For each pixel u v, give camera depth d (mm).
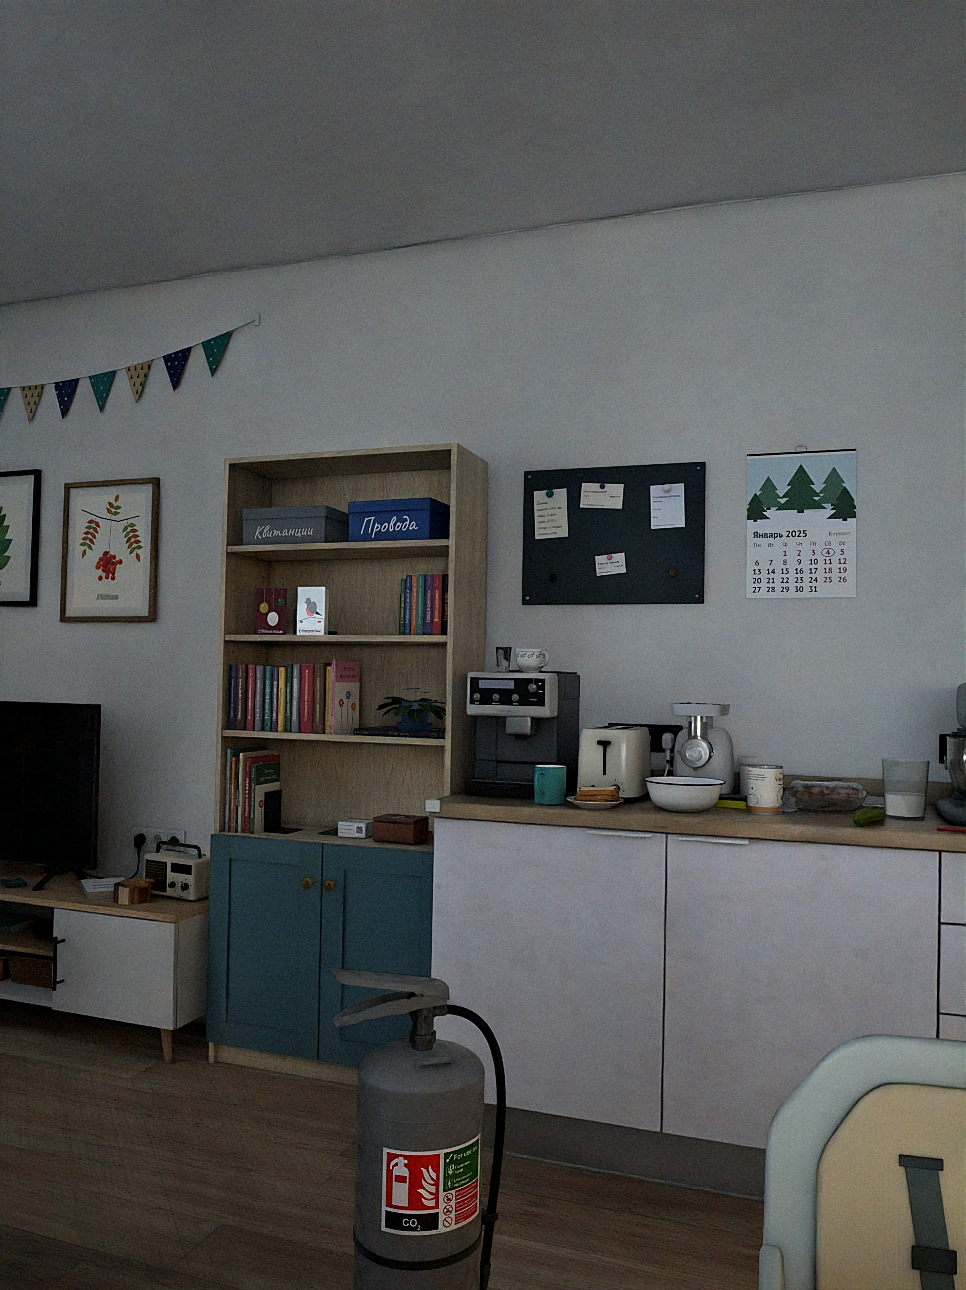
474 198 2961
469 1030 2519
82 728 3392
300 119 2550
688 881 2350
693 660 2936
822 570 2820
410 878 2875
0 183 2903
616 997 2397
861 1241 794
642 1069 2370
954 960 2152
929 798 2691
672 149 2661
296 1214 2225
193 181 2883
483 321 3197
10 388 3844
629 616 3004
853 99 2406
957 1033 2145
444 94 2428
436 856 2566
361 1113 1540
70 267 3513
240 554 3209
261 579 3334
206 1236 2126
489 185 2880
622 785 2580
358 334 3347
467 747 2990
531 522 3106
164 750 3548
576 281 3097
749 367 2911
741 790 2791
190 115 2536
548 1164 2483
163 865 3244
